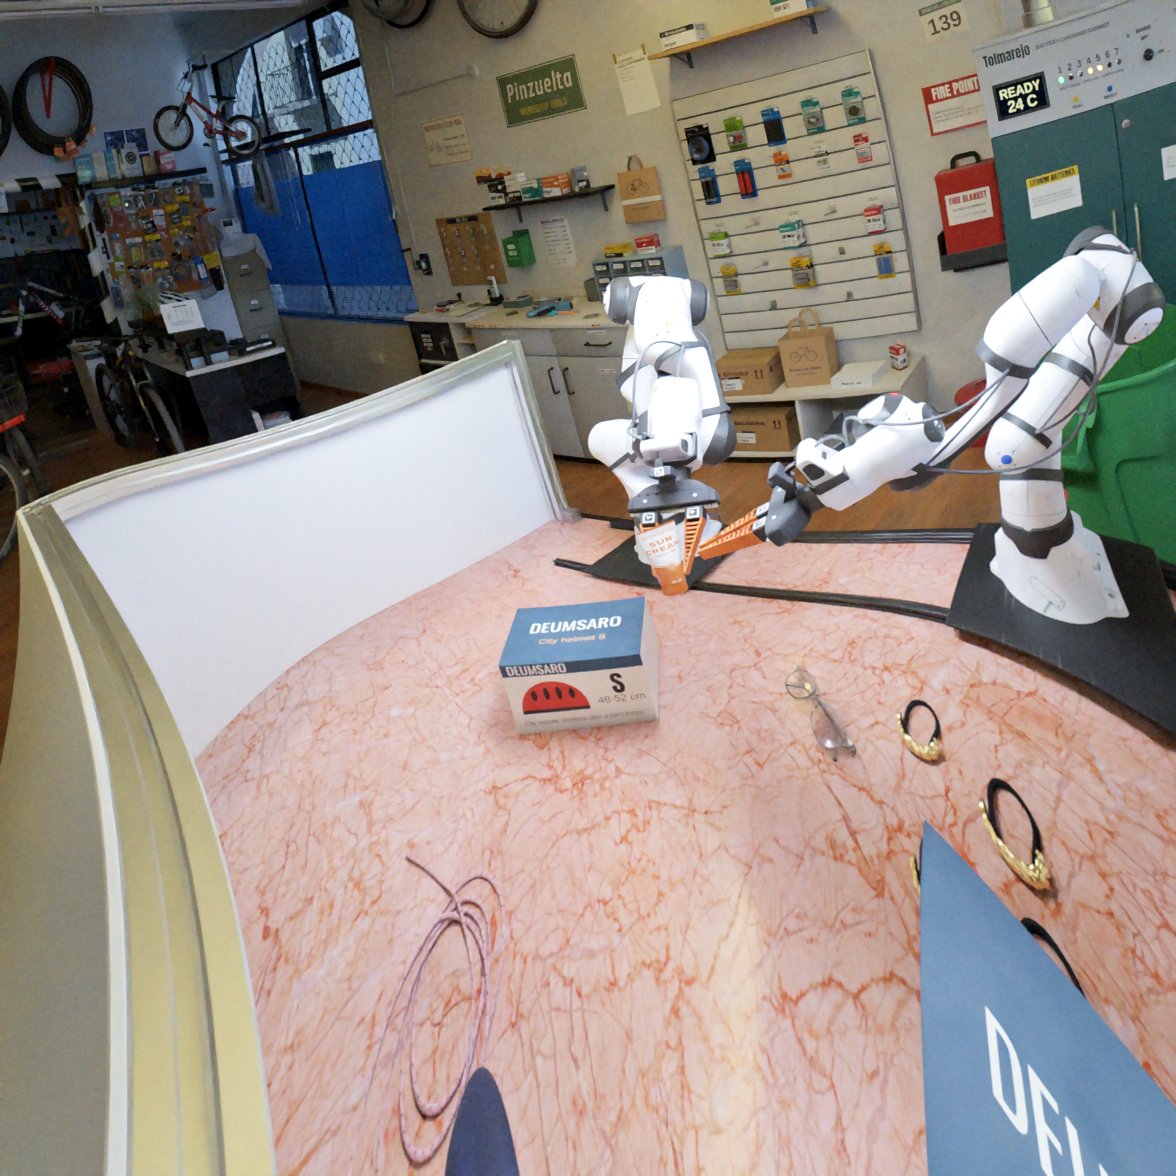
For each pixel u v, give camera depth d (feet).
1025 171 8.139
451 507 5.519
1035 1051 1.963
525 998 2.486
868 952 2.395
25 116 16.032
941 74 10.397
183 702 3.551
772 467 3.121
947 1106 1.922
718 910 2.507
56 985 1.713
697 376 4.568
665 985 2.421
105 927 1.484
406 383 5.649
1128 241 7.181
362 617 4.494
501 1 15.468
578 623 3.639
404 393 5.483
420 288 17.425
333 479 4.891
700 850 2.633
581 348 12.490
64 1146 1.447
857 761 2.777
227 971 1.338
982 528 3.871
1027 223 8.090
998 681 2.960
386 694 3.646
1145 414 4.932
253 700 3.779
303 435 4.770
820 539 4.571
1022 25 9.620
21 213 24.415
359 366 19.288
